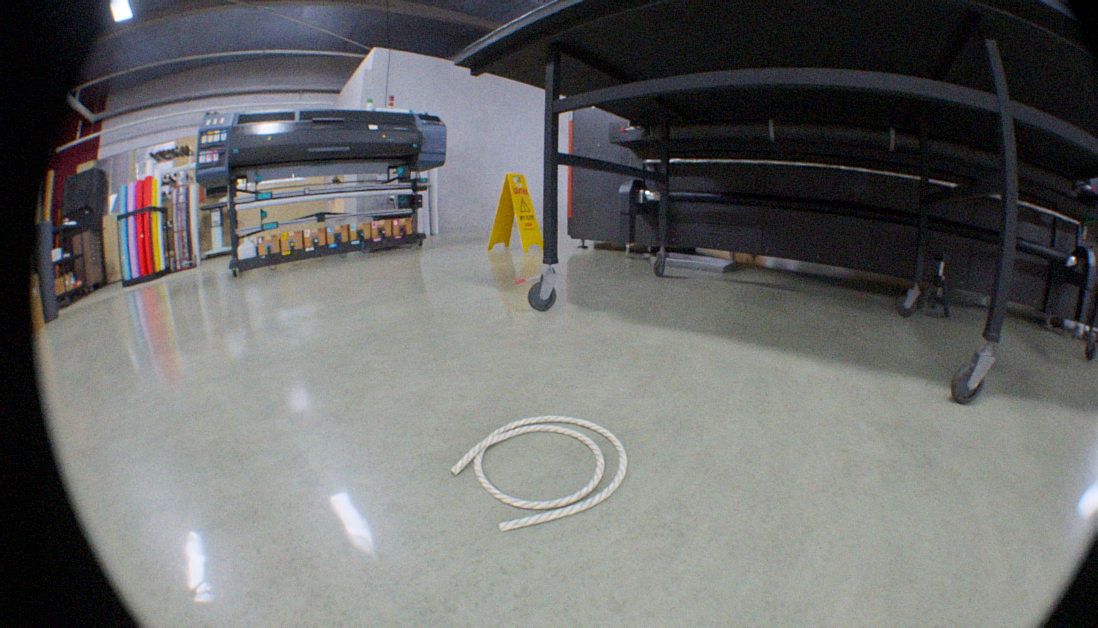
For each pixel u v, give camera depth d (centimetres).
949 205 116.7
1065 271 57.8
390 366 67.5
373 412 50.0
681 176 220.5
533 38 85.4
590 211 268.2
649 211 237.0
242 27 234.8
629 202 215.1
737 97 132.3
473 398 58.1
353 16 374.5
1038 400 30.3
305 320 92.6
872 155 99.6
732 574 24.5
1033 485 14.3
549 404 57.6
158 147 228.3
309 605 15.3
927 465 31.0
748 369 69.8
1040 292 76.4
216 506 19.8
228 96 331.9
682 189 222.1
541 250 269.7
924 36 41.1
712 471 40.4
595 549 29.2
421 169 339.8
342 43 453.7
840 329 92.8
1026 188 52.4
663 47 92.7
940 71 50.7
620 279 162.4
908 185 131.9
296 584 16.8
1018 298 89.9
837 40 62.9
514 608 21.7
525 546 29.1
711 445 45.9
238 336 72.5
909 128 99.4
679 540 29.8
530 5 484.9
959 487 24.1
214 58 256.1
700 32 79.2
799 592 20.4
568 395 60.8
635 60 105.3
